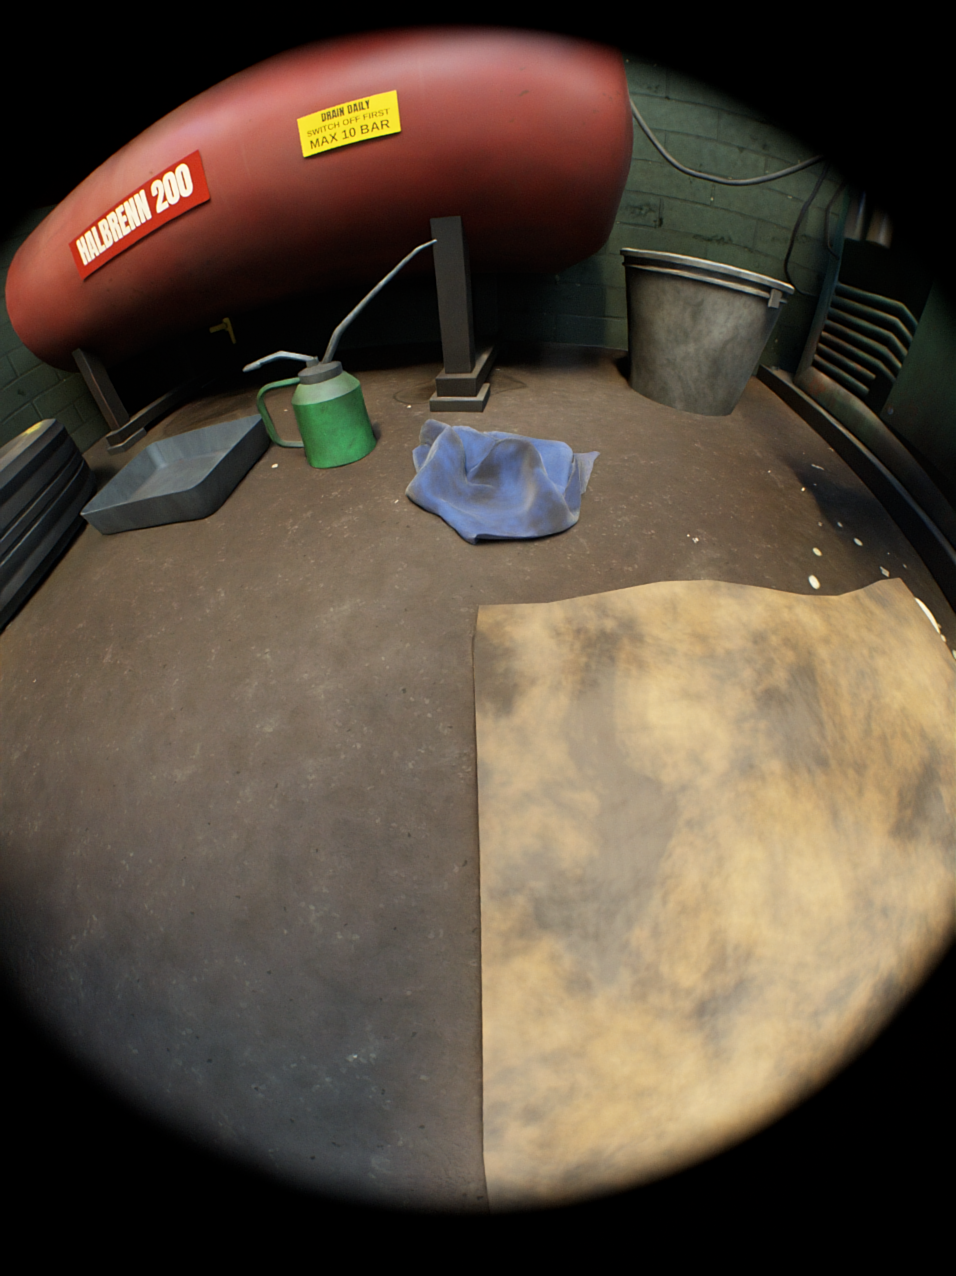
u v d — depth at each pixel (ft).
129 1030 0.338
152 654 0.912
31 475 1.089
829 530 1.038
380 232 1.120
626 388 1.846
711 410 1.595
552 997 0.408
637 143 1.205
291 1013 0.416
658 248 1.767
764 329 1.175
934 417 0.762
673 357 1.456
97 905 0.492
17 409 1.730
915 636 0.706
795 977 0.343
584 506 1.147
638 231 1.714
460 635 0.878
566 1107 0.287
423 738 0.732
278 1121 0.278
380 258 1.298
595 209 0.946
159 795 0.663
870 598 0.813
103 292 1.173
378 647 0.874
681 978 0.396
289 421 1.847
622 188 0.914
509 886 0.525
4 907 0.427
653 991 0.392
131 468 1.537
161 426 2.355
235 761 0.715
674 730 0.670
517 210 0.969
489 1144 0.253
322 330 2.767
